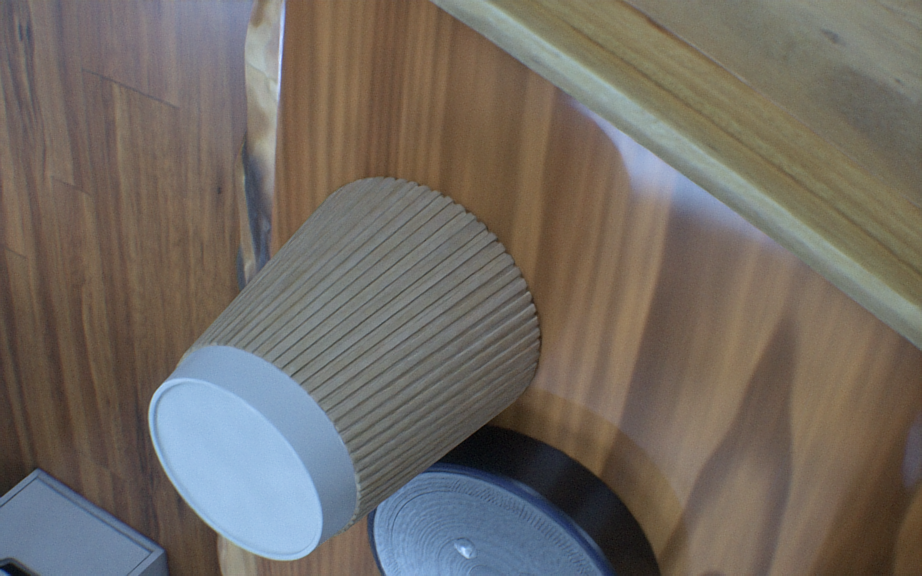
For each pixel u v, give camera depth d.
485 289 0.425
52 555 2.281
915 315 0.301
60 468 2.400
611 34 0.333
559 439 0.469
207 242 1.777
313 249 0.419
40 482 2.422
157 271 1.880
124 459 2.234
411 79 0.419
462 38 0.399
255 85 0.465
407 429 0.400
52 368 2.212
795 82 0.332
